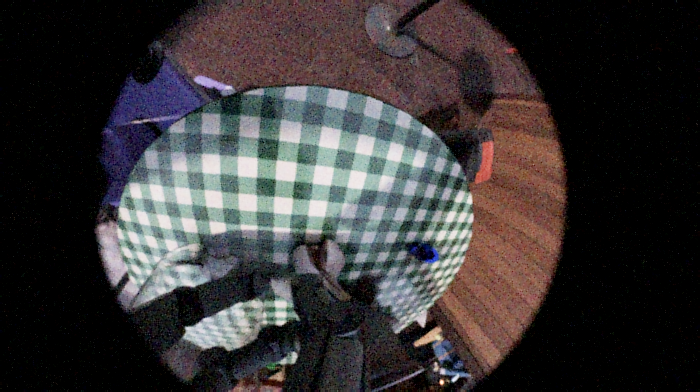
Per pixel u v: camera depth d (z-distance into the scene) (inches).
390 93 42.25
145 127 7.24
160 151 4.14
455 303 38.24
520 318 19.87
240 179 5.29
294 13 28.24
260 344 2.51
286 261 7.21
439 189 7.34
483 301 31.28
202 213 5.44
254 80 34.31
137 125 6.64
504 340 20.35
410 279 10.30
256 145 4.95
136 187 4.28
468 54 38.93
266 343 2.57
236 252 6.48
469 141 35.96
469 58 39.68
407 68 39.57
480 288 33.86
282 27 29.56
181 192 4.92
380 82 40.46
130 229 4.79
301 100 4.67
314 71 36.45
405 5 29.93
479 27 33.33
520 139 34.43
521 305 21.38
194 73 29.19
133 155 5.96
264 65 33.22
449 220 8.56
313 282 2.69
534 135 29.50
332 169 5.84
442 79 42.42
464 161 40.57
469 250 42.01
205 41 26.17
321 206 6.37
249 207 5.78
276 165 5.37
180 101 7.98
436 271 10.86
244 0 23.31
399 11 30.34
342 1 28.27
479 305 31.68
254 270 3.37
